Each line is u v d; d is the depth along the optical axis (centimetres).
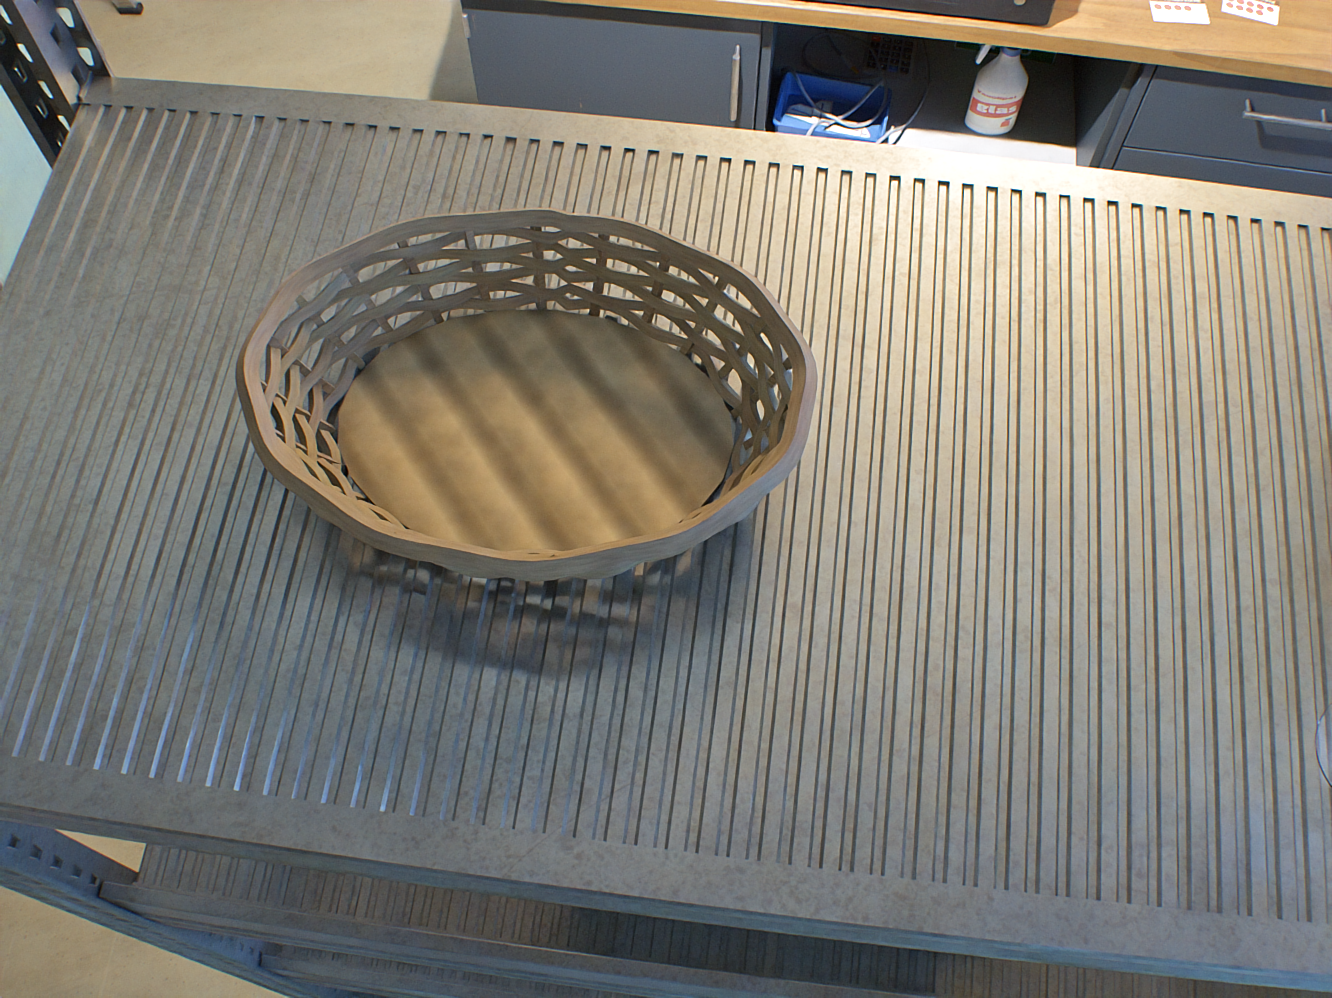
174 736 62.7
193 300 73.5
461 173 77.0
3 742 62.5
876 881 59.9
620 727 63.1
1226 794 61.5
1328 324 72.7
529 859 60.3
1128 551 66.8
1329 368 71.5
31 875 82.4
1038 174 77.0
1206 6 207.9
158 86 80.1
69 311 73.3
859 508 67.8
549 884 59.8
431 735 63.0
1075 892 59.6
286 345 72.1
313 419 68.0
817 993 91.8
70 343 72.1
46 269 74.3
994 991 97.4
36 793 61.5
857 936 62.1
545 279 73.8
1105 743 62.6
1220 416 70.4
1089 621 65.4
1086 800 61.4
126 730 62.8
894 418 70.0
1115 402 70.7
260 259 74.7
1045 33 205.0
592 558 60.2
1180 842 60.7
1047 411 70.2
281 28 328.6
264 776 61.9
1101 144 230.8
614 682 63.9
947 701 63.7
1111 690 63.7
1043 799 61.5
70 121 80.1
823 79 249.3
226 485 68.4
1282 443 69.5
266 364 66.3
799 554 66.7
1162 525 67.4
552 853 60.4
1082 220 75.6
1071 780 61.9
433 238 75.2
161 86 80.1
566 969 92.9
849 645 64.7
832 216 75.7
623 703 63.7
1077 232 75.3
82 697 63.5
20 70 81.5
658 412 69.6
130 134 78.5
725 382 70.2
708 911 60.1
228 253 74.6
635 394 70.1
